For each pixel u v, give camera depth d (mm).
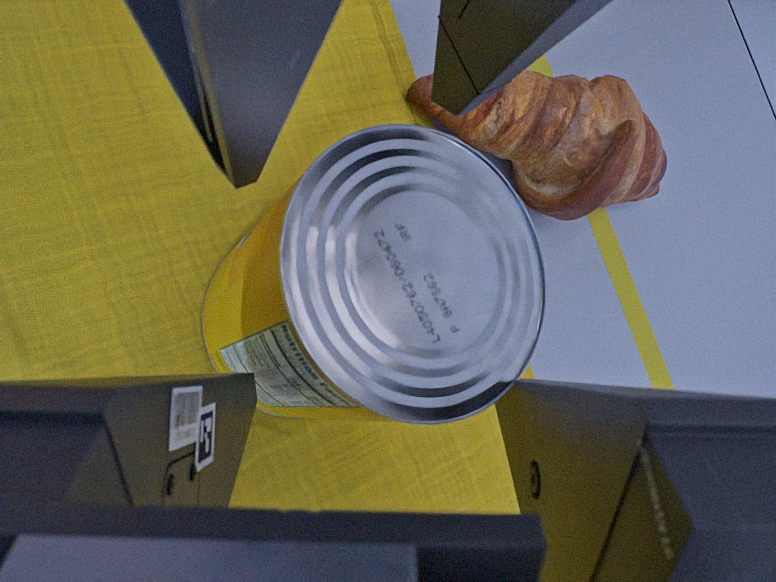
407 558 57
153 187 218
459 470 254
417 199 147
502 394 147
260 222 165
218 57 71
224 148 103
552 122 264
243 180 122
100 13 221
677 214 356
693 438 76
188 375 131
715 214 374
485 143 274
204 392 119
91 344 199
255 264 148
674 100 377
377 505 235
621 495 83
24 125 202
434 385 140
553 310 297
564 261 307
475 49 136
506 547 58
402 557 57
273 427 222
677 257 349
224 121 90
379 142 145
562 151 265
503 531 60
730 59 417
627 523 81
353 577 55
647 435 76
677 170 364
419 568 60
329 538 59
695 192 369
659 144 290
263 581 55
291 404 175
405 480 242
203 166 228
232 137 98
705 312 351
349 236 137
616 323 316
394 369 136
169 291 214
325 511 61
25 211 198
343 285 134
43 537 58
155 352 208
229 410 140
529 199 288
